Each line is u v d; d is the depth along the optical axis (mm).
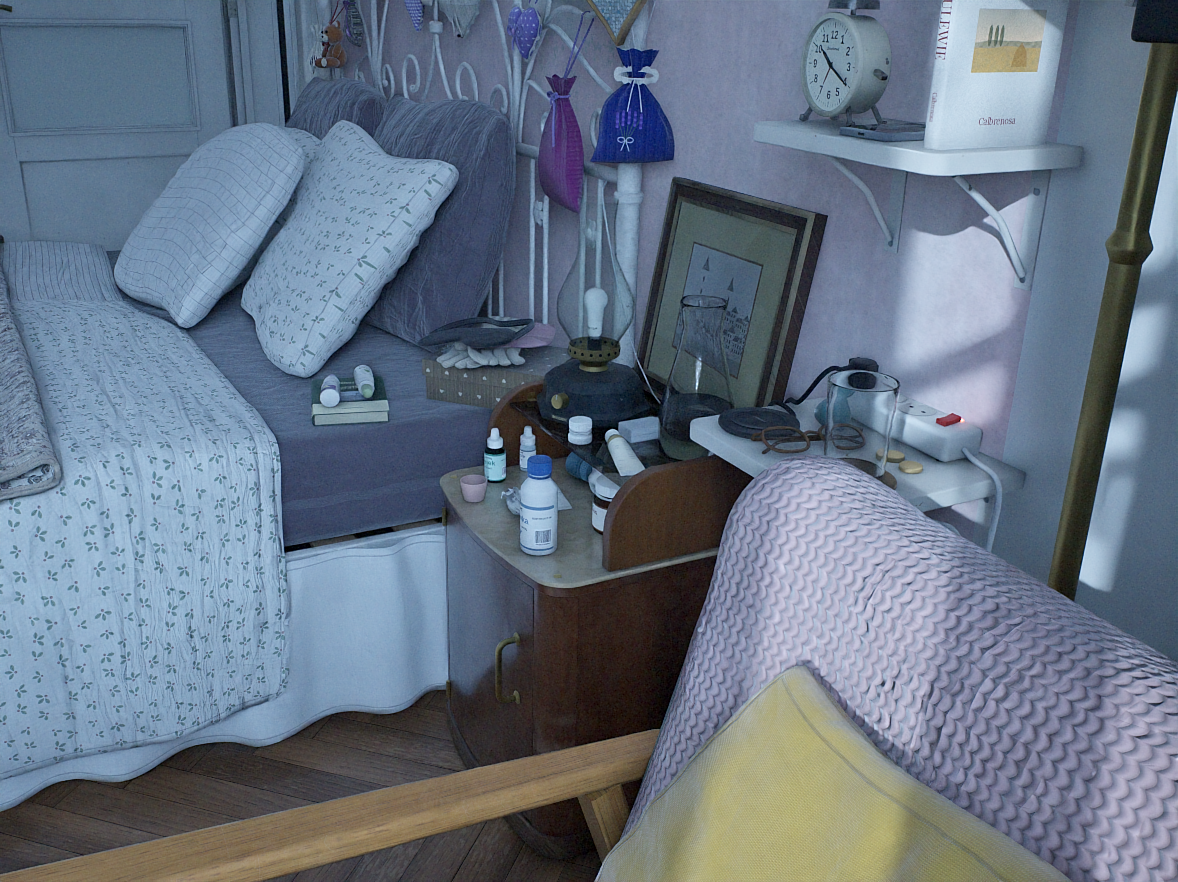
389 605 1795
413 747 1836
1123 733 581
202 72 4162
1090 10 1079
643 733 987
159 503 1594
